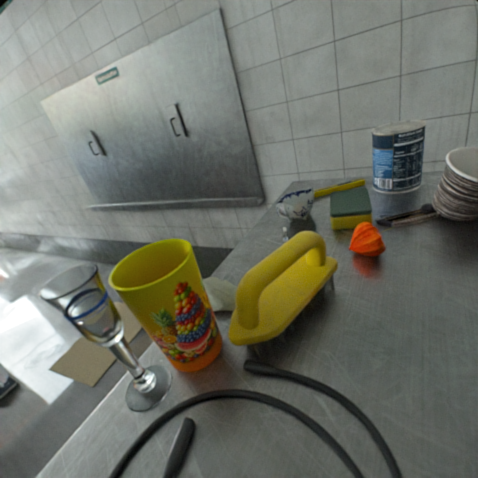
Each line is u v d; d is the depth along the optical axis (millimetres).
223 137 1284
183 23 1087
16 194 2822
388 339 260
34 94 1773
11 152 2365
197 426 235
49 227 2891
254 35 995
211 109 1231
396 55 842
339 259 384
